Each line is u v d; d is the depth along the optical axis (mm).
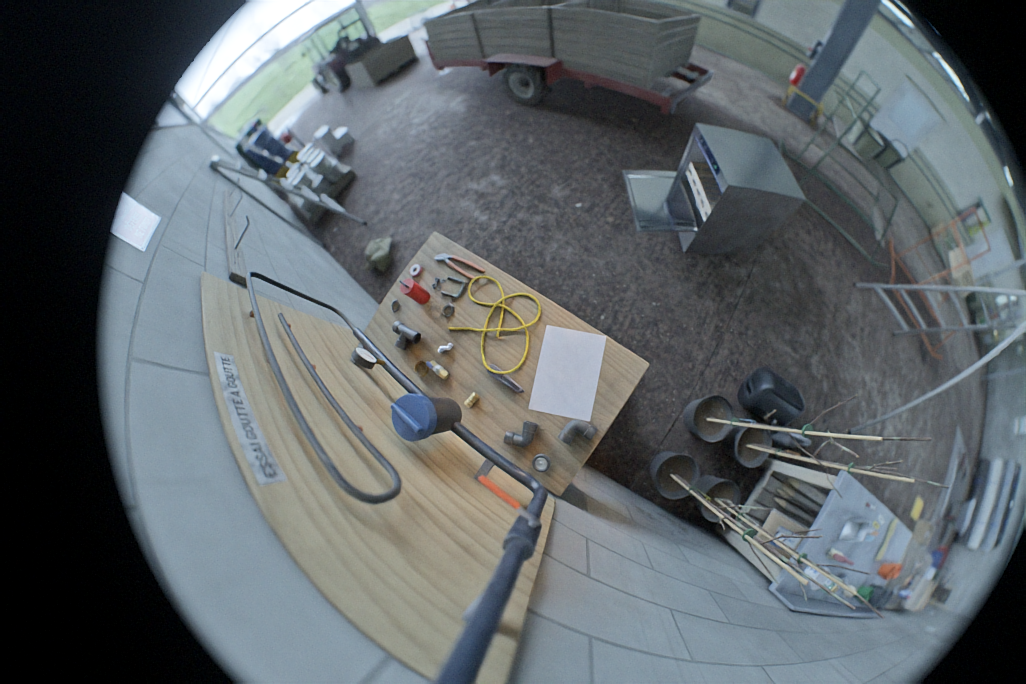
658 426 1707
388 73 2751
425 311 988
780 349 1776
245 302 355
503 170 2096
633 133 2169
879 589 525
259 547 99
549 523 630
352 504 273
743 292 1858
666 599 508
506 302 986
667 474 1458
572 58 1647
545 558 489
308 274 1021
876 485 1497
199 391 131
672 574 678
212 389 159
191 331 148
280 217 1343
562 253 1927
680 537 1135
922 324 1208
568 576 461
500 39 1583
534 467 841
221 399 165
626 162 2088
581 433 867
